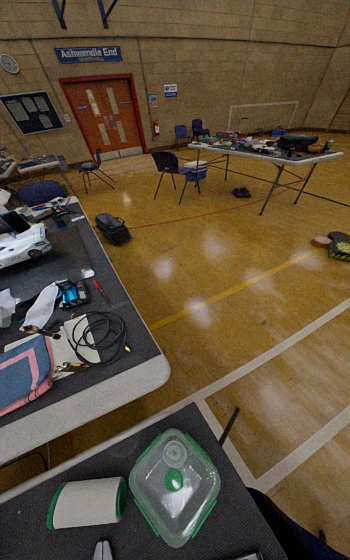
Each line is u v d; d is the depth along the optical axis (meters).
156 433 0.288
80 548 0.204
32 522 0.222
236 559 0.186
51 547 0.205
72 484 0.234
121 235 1.764
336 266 1.389
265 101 5.631
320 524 0.532
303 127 7.078
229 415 0.788
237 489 0.233
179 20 3.388
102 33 3.137
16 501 0.237
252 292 1.288
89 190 3.278
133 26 3.217
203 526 0.210
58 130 4.109
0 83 3.120
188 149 5.464
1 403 0.328
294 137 1.583
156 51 3.657
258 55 4.468
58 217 0.876
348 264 1.392
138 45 3.469
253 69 4.708
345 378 0.841
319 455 0.656
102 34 3.147
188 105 4.843
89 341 0.425
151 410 0.830
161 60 3.817
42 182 1.476
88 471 0.258
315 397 0.800
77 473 0.257
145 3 3.029
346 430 0.700
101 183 3.530
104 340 0.424
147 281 1.458
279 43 4.414
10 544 0.209
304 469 0.633
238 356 0.980
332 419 0.733
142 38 3.405
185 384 0.903
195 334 1.102
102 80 3.779
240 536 0.201
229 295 1.289
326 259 1.456
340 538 0.507
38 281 0.588
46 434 0.299
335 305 1.142
